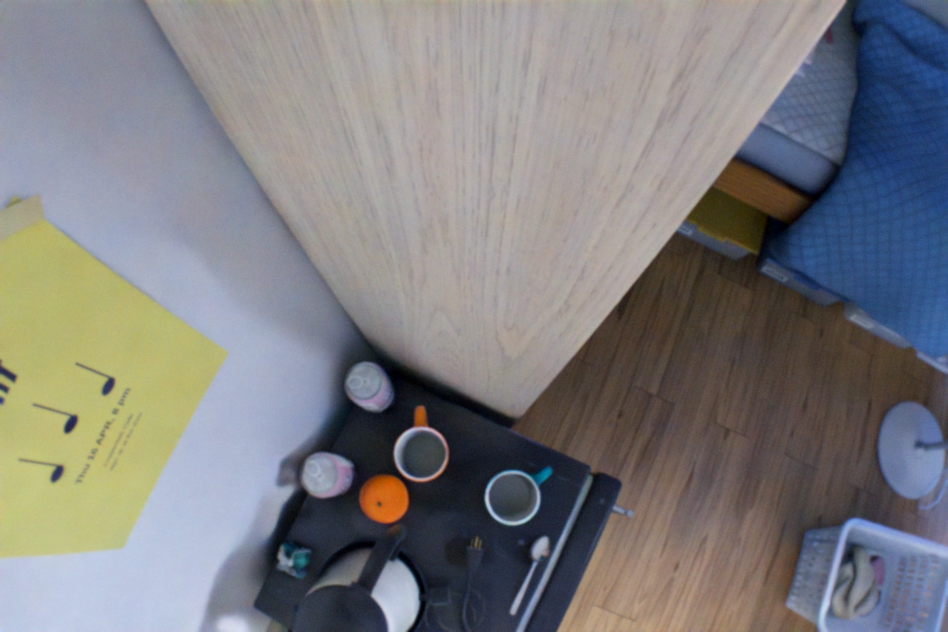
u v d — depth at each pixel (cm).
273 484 69.9
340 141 24.9
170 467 42.0
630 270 23.8
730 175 141.8
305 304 57.1
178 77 25.9
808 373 172.5
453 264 33.5
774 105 122.7
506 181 21.8
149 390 35.2
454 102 18.3
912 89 124.0
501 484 78.7
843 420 166.8
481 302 37.9
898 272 124.7
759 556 151.2
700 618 144.7
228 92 24.9
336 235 39.1
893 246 120.0
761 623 143.5
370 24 16.1
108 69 21.0
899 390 170.8
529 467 80.3
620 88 14.2
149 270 30.8
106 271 26.8
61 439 27.2
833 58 132.9
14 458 23.5
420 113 19.9
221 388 46.2
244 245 40.7
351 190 30.0
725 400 168.8
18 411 23.1
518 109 17.2
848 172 115.5
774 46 10.4
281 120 25.5
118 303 28.9
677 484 159.4
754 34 10.4
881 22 132.0
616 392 169.1
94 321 27.3
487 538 76.5
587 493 80.4
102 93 21.4
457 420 82.5
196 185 31.9
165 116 26.4
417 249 34.0
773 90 11.5
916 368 173.9
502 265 30.1
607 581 149.0
